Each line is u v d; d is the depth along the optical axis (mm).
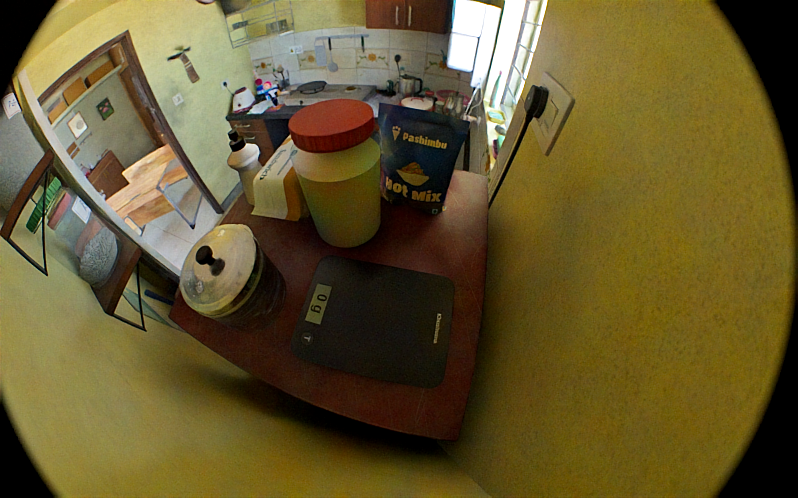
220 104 1557
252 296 258
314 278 351
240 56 1478
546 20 243
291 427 287
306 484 138
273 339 315
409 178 377
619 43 90
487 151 767
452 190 478
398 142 334
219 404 234
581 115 196
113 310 218
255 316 281
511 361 282
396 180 402
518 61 766
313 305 327
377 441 361
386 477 203
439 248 402
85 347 89
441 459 309
